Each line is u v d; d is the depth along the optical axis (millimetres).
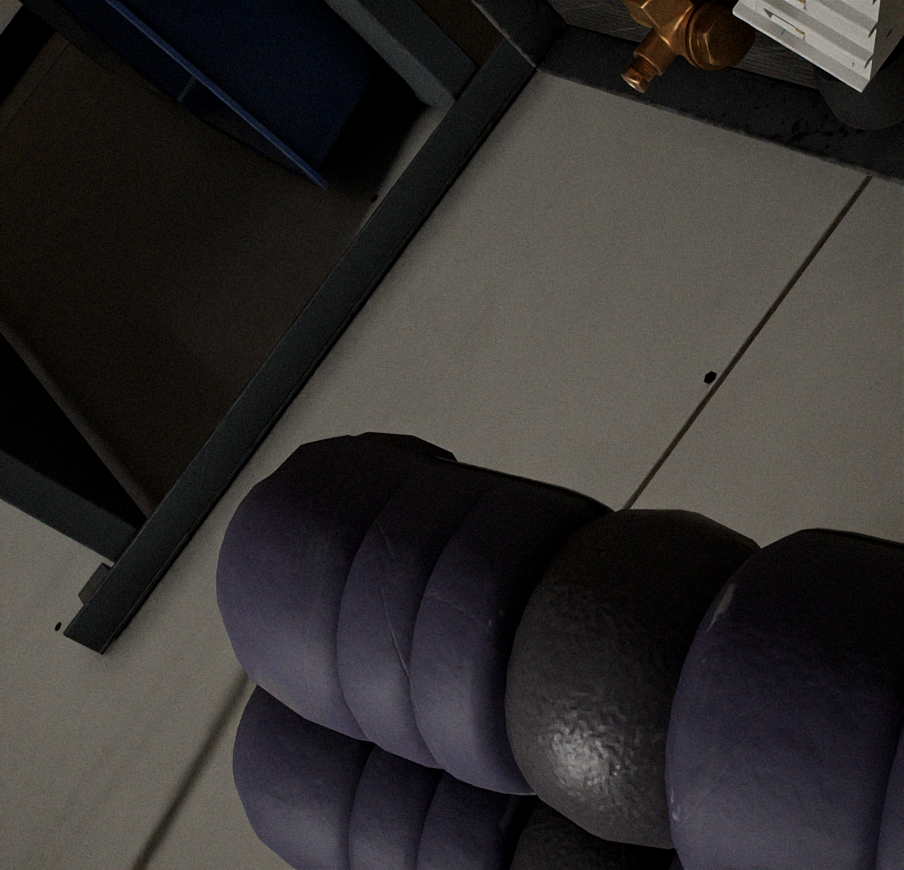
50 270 1452
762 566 61
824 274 776
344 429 991
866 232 771
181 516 1033
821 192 806
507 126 1043
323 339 1040
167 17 970
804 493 714
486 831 80
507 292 947
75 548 1149
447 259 1010
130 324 1279
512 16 893
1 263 1547
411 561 69
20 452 982
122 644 1039
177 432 1134
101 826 950
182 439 1124
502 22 891
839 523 692
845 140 705
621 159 937
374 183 1125
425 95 1084
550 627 64
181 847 887
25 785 1031
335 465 75
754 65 761
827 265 778
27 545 1203
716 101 783
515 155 1018
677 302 838
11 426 1041
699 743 58
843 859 55
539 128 1015
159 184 1383
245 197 1254
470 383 926
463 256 999
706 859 60
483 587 67
